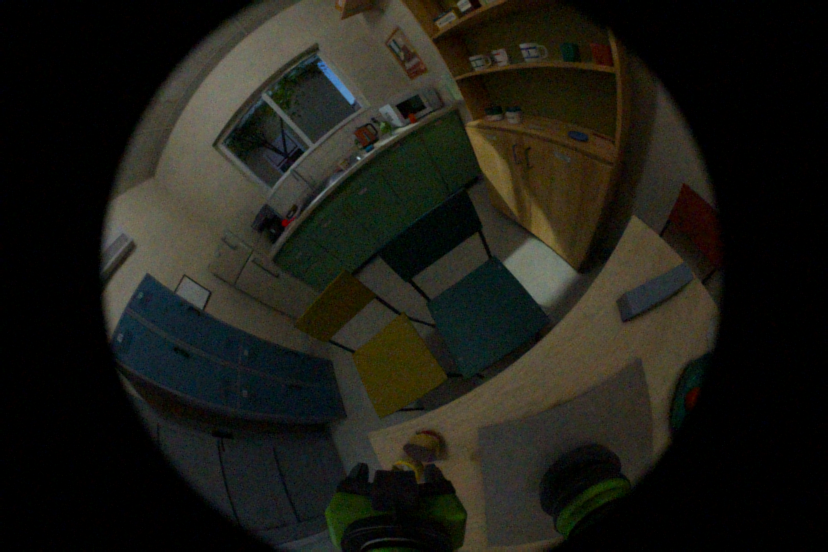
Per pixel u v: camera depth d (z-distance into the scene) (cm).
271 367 89.6
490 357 58.4
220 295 107.7
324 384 122.1
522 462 17.0
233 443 35.1
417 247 64.5
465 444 26.2
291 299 170.4
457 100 102.6
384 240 179.4
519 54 31.2
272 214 135.2
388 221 167.3
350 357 145.3
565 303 84.8
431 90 104.9
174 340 30.7
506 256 123.1
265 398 68.2
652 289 14.4
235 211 131.2
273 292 154.1
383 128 114.3
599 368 19.9
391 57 92.2
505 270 72.6
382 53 87.9
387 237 178.5
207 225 115.2
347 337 158.9
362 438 97.2
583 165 39.3
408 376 69.5
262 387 72.1
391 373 73.8
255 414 53.7
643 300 15.5
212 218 115.9
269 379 81.3
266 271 131.4
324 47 62.6
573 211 60.6
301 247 144.8
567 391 22.0
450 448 26.9
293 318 194.2
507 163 83.5
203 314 59.0
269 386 77.4
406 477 7.0
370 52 83.5
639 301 16.3
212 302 94.8
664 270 14.3
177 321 37.4
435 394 98.2
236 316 116.2
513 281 68.4
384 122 112.6
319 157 147.4
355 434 101.2
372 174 131.9
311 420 90.8
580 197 51.2
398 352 78.0
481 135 82.4
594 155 32.4
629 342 17.2
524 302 61.8
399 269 67.9
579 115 36.4
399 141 120.8
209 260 107.7
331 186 121.6
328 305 69.2
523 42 23.1
